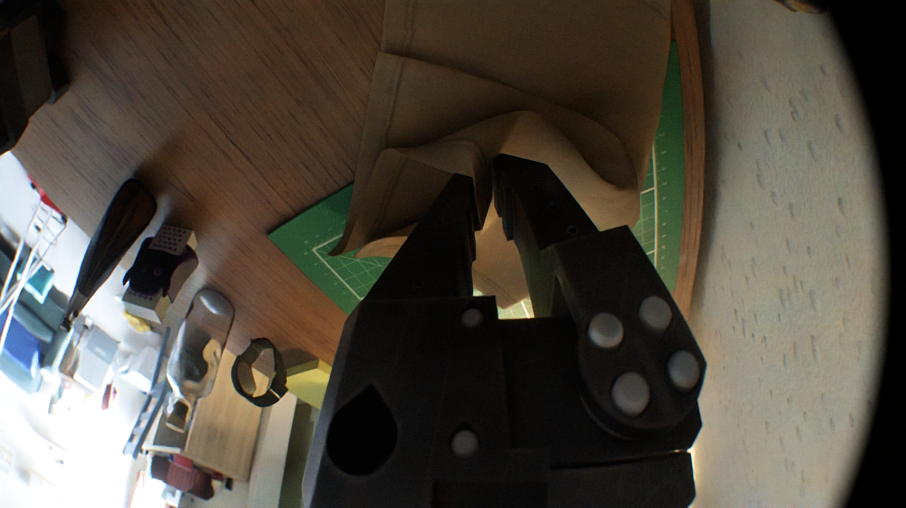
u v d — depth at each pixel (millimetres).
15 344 1434
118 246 159
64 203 187
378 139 152
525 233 87
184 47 120
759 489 123
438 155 114
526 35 114
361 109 146
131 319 1910
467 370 54
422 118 143
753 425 142
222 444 1695
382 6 113
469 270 91
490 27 114
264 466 1786
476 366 54
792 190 77
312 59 129
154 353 2320
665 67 101
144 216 179
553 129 115
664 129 130
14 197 1179
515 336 59
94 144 152
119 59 118
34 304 1646
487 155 105
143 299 168
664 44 95
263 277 235
